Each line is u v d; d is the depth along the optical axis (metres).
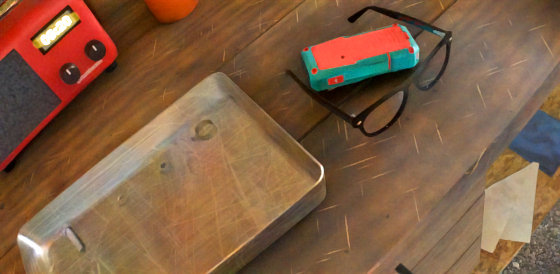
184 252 0.443
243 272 0.414
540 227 1.187
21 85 0.564
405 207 0.403
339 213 0.421
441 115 0.448
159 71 0.631
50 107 0.607
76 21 0.585
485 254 1.013
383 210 0.408
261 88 0.549
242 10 0.655
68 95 0.623
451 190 0.400
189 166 0.507
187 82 0.597
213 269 0.380
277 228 0.403
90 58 0.607
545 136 1.127
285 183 0.455
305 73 0.541
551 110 1.172
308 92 0.472
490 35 0.488
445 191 0.399
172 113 0.523
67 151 0.595
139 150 0.521
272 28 0.610
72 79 0.600
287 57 0.567
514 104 0.427
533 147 1.123
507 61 0.460
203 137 0.516
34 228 0.490
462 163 0.410
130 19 0.745
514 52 0.464
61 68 0.594
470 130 0.427
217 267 0.382
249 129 0.512
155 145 0.529
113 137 0.580
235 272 0.407
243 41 0.611
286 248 0.416
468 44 0.490
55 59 0.587
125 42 0.707
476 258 0.721
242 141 0.505
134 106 0.603
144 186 0.510
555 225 1.174
